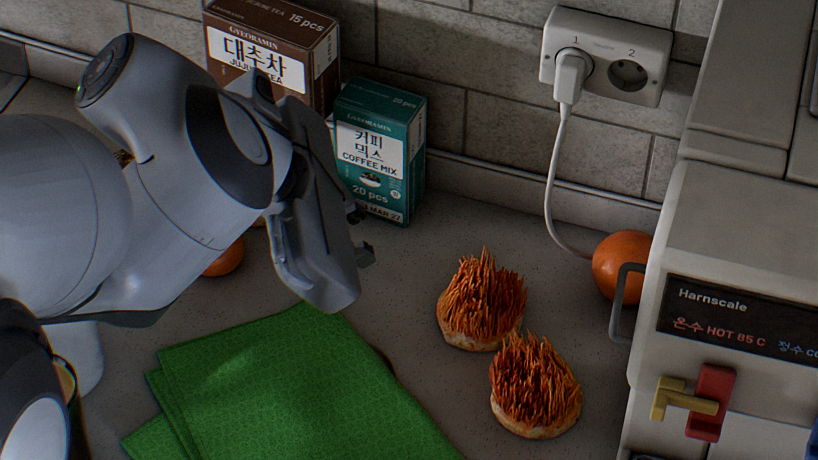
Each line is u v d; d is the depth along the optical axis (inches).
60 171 25.04
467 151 55.57
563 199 55.55
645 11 49.56
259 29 49.41
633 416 45.08
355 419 46.23
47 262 24.16
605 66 49.44
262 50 49.68
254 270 51.56
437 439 45.89
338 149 53.15
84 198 25.56
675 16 49.44
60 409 21.69
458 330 49.74
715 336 35.36
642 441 45.86
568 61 48.66
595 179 55.07
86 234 25.51
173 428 44.54
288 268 39.56
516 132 54.38
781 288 34.05
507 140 54.74
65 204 24.78
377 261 53.05
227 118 36.10
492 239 55.01
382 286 52.04
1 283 22.73
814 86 40.01
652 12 49.53
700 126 38.41
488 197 56.37
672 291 34.62
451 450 45.64
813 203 36.44
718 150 37.64
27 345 21.38
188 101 36.07
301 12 50.60
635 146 53.57
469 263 53.75
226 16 49.73
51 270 24.40
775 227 35.50
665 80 50.89
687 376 36.75
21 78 57.98
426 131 55.36
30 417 20.43
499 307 50.46
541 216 56.49
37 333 22.83
